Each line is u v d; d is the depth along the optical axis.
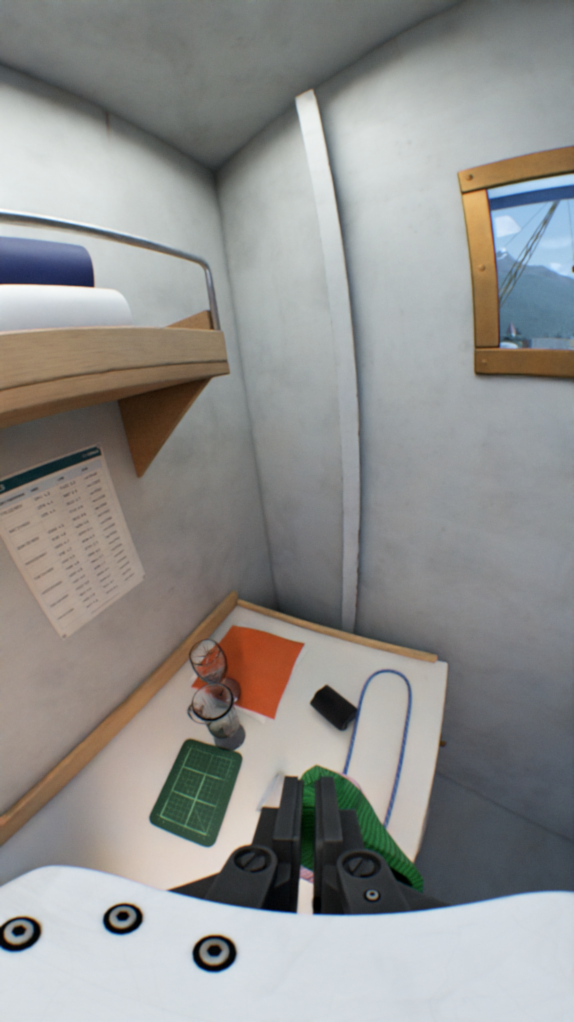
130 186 0.382
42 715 0.364
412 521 0.577
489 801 0.592
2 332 0.134
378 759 0.391
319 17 0.144
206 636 0.727
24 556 0.357
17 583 0.348
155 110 0.309
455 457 0.464
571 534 0.341
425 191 0.302
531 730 0.457
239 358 0.765
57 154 0.255
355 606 0.738
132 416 0.460
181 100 0.297
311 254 0.498
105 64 0.183
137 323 0.479
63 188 0.288
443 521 0.523
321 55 0.215
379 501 0.623
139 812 0.335
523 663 0.454
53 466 0.388
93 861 0.247
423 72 0.183
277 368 0.694
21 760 0.316
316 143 0.329
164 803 0.352
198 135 0.402
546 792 0.431
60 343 0.169
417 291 0.396
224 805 0.350
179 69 0.227
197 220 0.545
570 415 0.299
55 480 0.394
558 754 0.402
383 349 0.487
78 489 0.429
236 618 0.796
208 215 0.570
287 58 0.224
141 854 0.269
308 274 0.525
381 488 0.608
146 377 0.241
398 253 0.386
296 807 0.062
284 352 0.658
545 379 0.310
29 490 0.359
